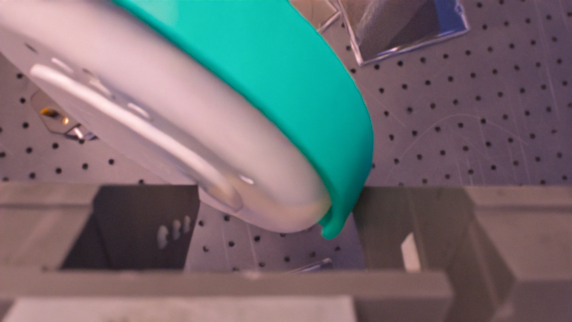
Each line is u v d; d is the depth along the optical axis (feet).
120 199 0.236
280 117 0.250
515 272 0.177
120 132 0.463
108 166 1.172
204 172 0.413
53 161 1.162
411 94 1.255
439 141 1.248
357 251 1.200
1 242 0.178
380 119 1.241
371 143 0.355
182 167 0.445
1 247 0.176
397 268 0.333
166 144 0.394
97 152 1.173
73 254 0.181
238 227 1.182
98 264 0.209
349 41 1.256
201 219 1.177
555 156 1.270
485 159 1.253
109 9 0.304
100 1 0.305
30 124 1.167
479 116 1.264
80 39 0.309
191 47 0.224
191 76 0.305
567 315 0.194
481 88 1.273
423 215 0.279
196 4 0.228
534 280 0.175
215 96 0.310
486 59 1.283
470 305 0.214
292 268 1.183
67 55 0.328
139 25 0.303
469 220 0.215
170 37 0.225
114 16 0.303
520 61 1.290
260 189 0.387
